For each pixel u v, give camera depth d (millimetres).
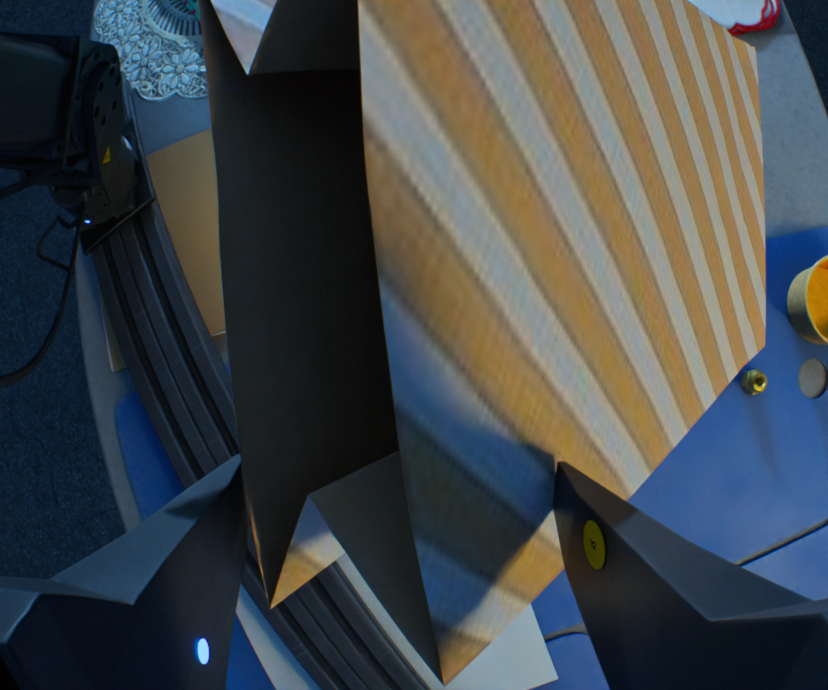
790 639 60
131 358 321
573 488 114
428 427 92
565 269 126
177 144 364
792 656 59
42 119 177
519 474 116
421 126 86
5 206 852
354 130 133
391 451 156
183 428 329
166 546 71
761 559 466
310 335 122
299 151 115
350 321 135
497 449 109
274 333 112
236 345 102
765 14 510
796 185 504
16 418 840
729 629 70
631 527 100
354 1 94
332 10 91
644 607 89
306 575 125
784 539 473
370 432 146
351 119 132
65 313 911
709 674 73
